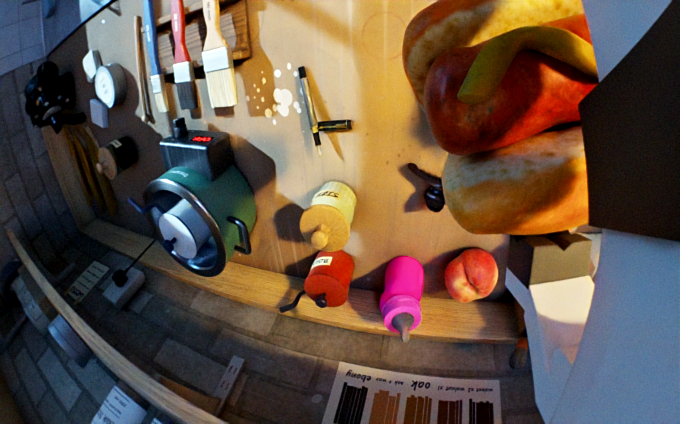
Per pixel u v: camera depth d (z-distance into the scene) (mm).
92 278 562
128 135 530
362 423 338
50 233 592
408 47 55
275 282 575
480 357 412
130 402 234
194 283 569
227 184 438
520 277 53
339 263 482
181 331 473
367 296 537
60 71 502
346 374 414
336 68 362
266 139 443
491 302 490
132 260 645
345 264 489
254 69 389
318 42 349
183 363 412
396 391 381
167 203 471
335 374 416
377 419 342
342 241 392
